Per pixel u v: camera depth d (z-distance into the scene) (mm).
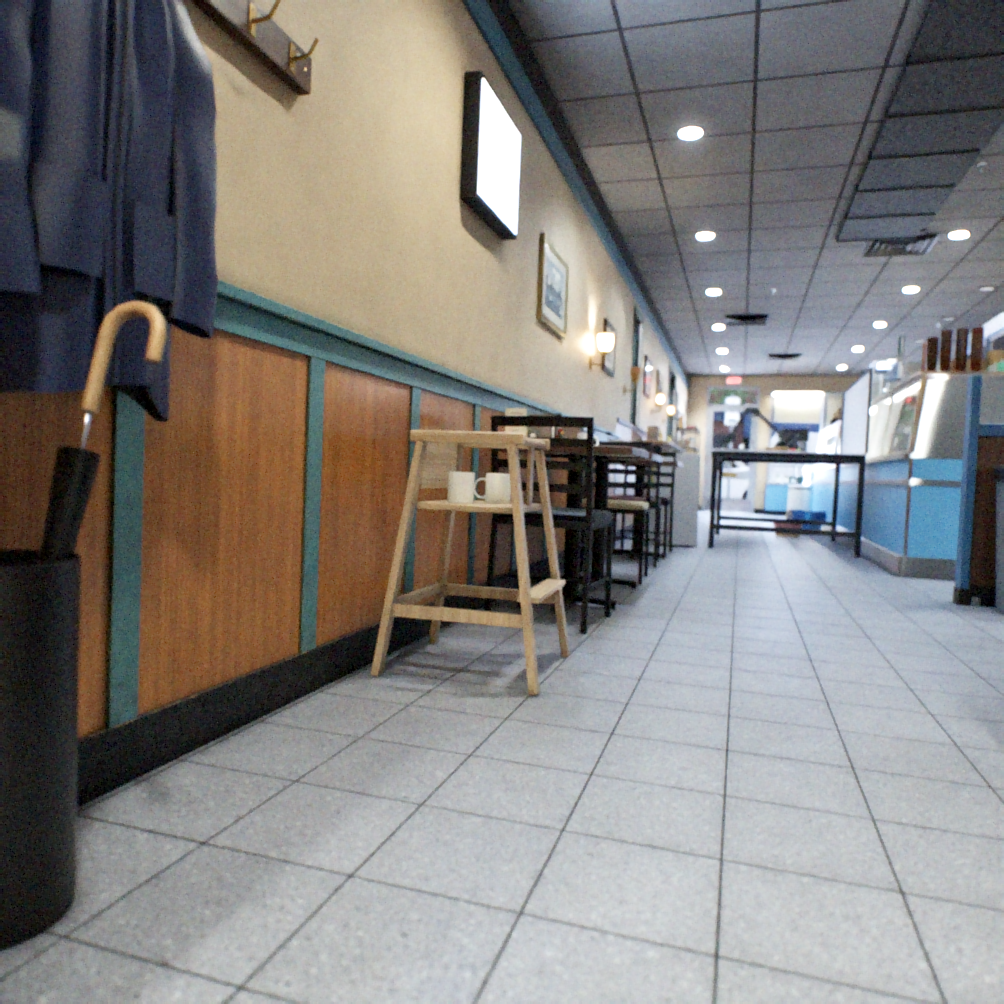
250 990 894
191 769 1523
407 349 2584
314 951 970
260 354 1787
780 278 7739
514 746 1726
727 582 4672
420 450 2255
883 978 963
